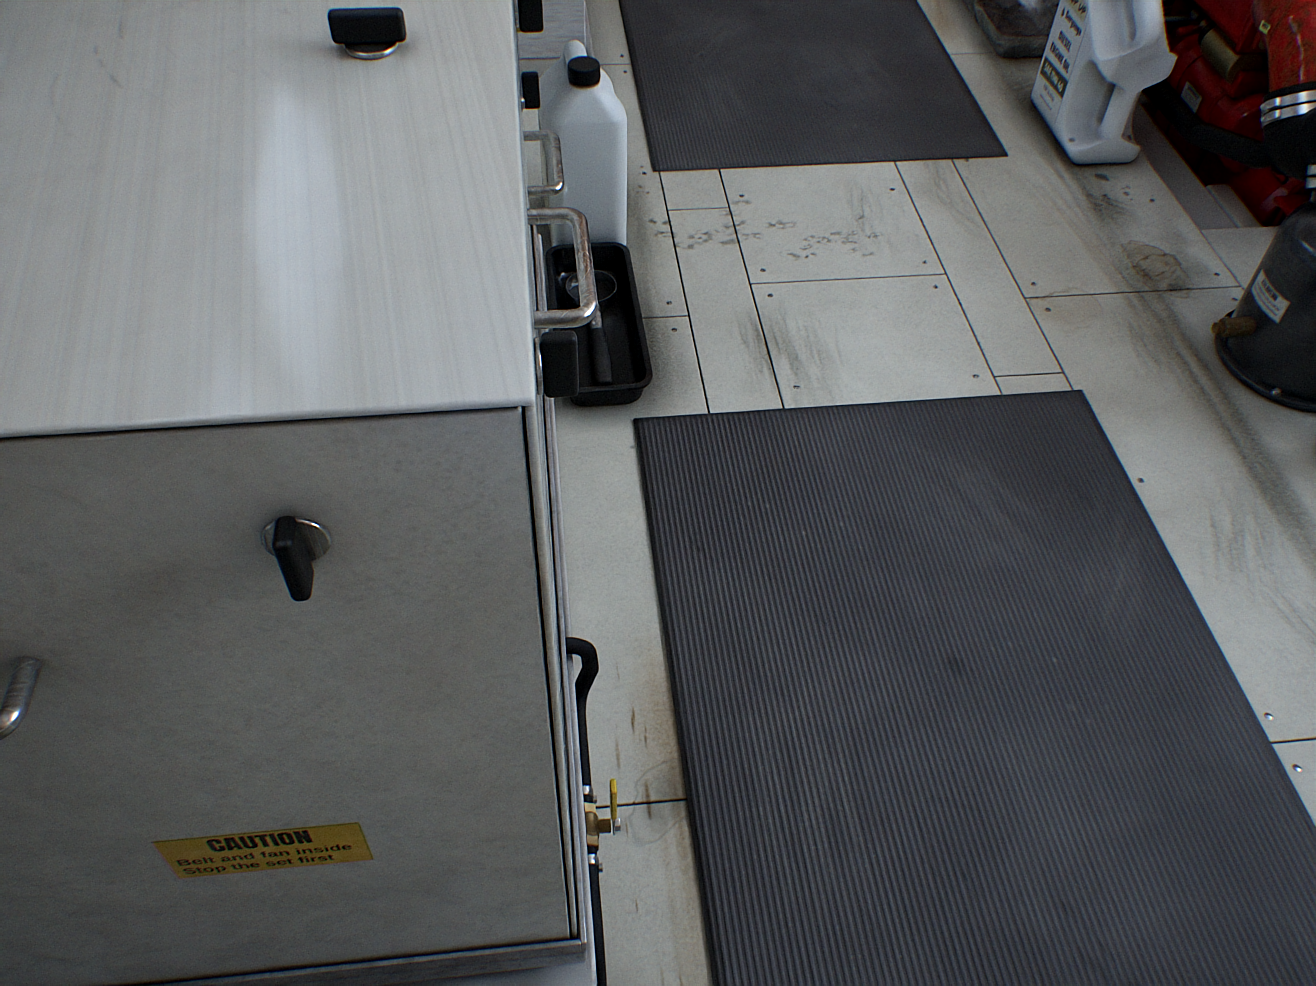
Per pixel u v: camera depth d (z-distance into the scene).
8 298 0.406
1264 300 1.440
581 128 1.471
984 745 1.121
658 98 1.956
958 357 1.521
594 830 0.955
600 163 1.515
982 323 1.572
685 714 1.135
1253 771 1.110
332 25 0.525
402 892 0.680
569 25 1.887
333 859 0.633
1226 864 1.044
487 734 0.548
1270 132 1.484
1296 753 1.128
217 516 0.407
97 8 0.558
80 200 0.448
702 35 2.118
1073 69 1.810
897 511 1.327
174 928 0.682
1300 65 1.451
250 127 0.488
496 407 0.379
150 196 0.451
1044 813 1.074
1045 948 0.988
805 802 1.074
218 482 0.393
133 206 0.446
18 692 0.446
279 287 0.414
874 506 1.331
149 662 0.470
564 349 0.477
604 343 1.485
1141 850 1.052
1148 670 1.186
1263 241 1.724
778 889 1.016
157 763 0.533
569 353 0.479
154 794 0.555
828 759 1.106
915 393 1.471
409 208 0.450
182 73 0.517
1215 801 1.087
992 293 1.618
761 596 1.237
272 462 0.389
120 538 0.409
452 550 0.437
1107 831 1.063
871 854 1.041
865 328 1.557
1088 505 1.342
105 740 0.512
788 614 1.222
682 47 2.084
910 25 2.169
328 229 0.439
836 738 1.122
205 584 0.435
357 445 0.388
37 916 0.646
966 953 0.983
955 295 1.618
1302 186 1.758
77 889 0.625
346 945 0.735
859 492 1.346
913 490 1.350
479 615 0.472
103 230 0.435
